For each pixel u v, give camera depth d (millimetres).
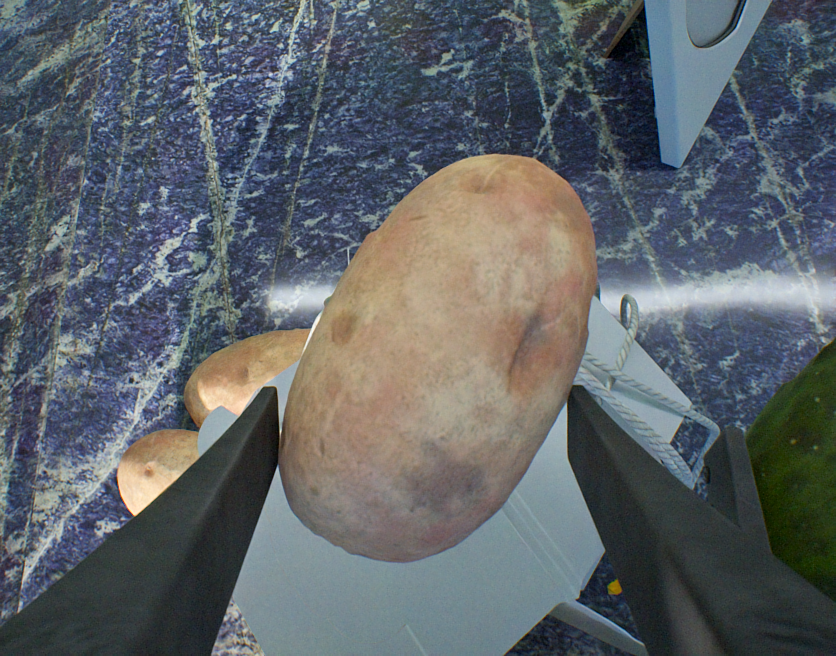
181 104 525
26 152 537
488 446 150
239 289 469
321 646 252
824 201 419
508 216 156
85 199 514
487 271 151
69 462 452
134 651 88
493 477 152
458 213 159
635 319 332
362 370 150
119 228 501
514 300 151
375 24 517
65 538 437
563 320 154
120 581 100
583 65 476
